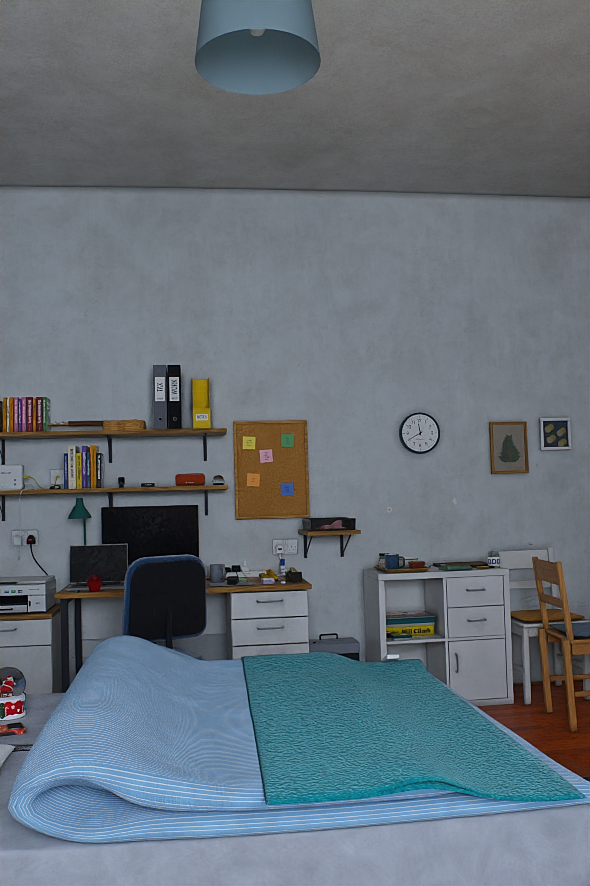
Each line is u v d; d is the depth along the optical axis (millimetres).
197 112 3923
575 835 1494
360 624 4826
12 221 4742
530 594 4970
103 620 4571
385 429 4931
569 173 4795
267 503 4802
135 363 4773
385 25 3222
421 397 4974
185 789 1418
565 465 5059
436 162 4601
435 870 1452
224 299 4866
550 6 3105
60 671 4418
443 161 4589
